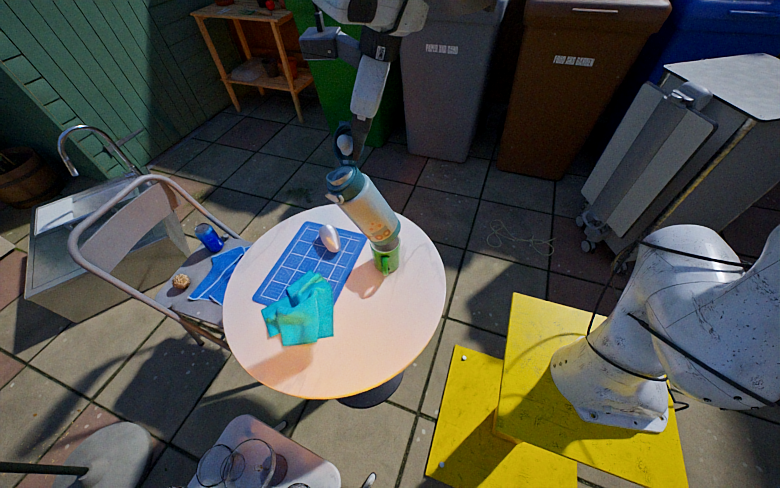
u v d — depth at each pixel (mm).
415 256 865
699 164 1143
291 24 2637
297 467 788
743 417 1200
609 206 1446
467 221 1914
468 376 1328
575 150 1862
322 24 357
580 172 2159
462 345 1427
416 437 1208
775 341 310
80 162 2194
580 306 1523
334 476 773
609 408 593
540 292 1581
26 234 2018
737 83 1089
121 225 1023
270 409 1293
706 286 372
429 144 2213
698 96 1044
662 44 1529
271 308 778
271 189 2193
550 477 1101
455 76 1763
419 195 2084
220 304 1096
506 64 2282
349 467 1155
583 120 1707
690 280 386
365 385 656
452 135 2084
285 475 779
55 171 2453
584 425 614
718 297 345
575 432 608
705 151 1116
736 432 1170
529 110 1768
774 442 1146
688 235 425
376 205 505
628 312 485
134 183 1028
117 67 2093
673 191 1253
